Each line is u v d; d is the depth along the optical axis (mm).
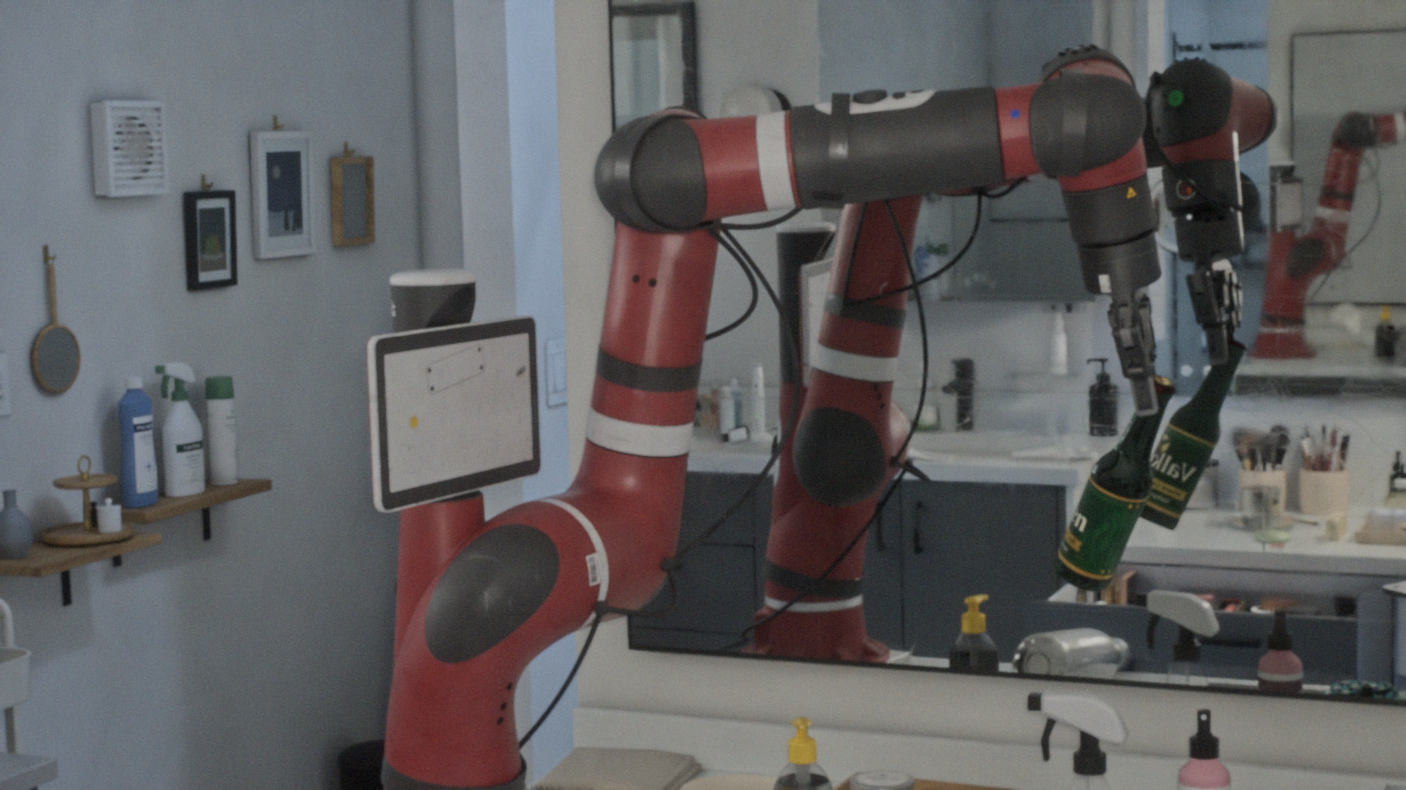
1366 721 2333
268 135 4722
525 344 2196
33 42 4073
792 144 1952
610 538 2134
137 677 4390
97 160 4230
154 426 4424
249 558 4734
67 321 4176
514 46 3787
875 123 1945
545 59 3894
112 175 4223
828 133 1948
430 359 2067
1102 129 1935
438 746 2084
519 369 2188
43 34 4098
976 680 2501
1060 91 1935
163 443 4373
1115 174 2062
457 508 2100
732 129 1972
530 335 2203
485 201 3813
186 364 4395
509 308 3818
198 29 4532
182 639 4523
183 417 4380
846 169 1948
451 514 2099
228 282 4610
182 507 4309
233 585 4682
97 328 4256
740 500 2249
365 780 4938
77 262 4199
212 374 4599
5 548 3905
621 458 2193
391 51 5223
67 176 4167
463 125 3813
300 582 4915
